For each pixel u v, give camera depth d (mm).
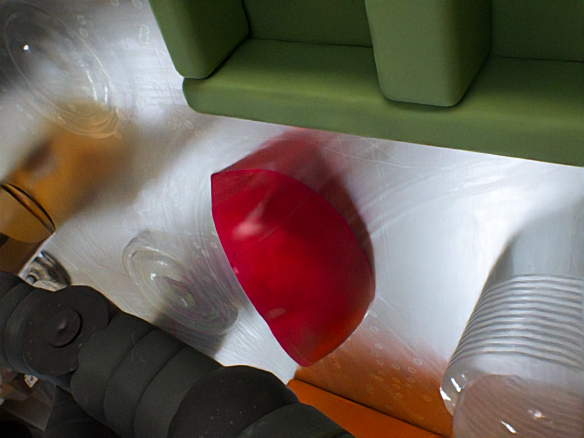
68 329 118
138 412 107
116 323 117
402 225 331
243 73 266
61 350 116
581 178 261
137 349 112
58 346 116
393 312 385
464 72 213
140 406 107
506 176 279
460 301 349
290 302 340
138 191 433
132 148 402
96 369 112
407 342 399
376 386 454
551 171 266
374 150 306
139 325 116
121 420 109
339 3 256
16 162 490
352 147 311
